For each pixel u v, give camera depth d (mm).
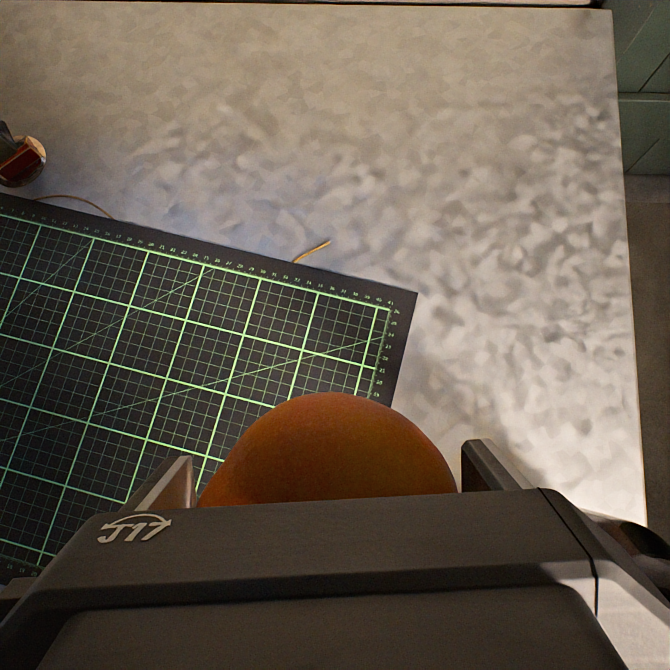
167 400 437
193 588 85
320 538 94
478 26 506
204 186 481
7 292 463
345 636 76
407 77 497
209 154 488
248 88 501
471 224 464
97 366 446
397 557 88
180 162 487
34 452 432
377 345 441
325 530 97
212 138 491
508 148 478
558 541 90
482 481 144
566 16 505
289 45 509
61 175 488
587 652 71
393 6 515
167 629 79
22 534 419
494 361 437
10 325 456
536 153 476
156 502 138
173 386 440
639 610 84
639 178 1369
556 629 75
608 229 458
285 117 493
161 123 496
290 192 476
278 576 85
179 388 439
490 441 165
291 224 470
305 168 481
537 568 84
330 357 440
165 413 435
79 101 504
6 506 424
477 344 441
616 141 476
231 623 80
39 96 507
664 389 1258
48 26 524
